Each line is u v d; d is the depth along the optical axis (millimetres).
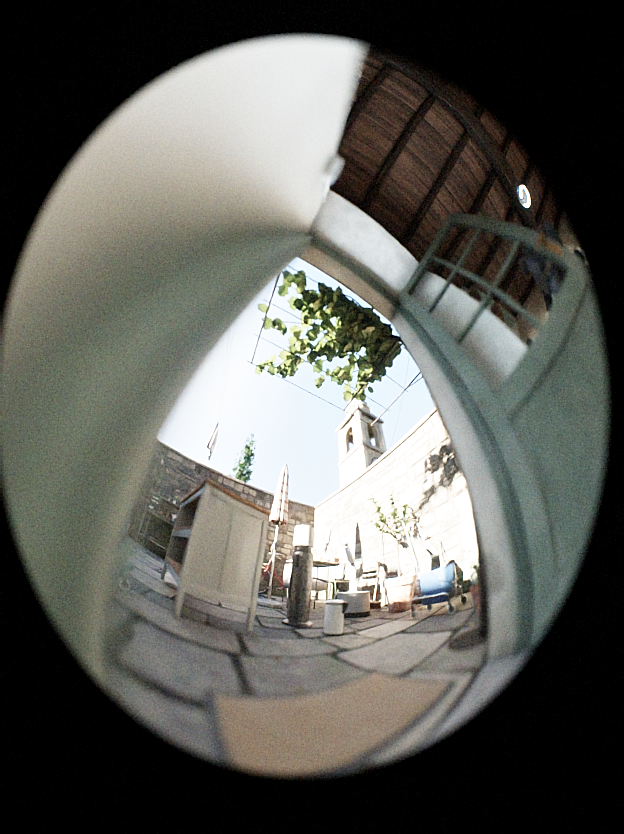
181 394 87
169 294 65
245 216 162
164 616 522
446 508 1942
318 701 215
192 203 74
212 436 2234
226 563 1029
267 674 369
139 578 827
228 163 77
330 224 1112
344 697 225
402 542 2421
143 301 55
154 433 69
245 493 5012
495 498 403
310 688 297
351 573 2111
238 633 761
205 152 51
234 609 1363
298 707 185
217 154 61
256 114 52
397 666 353
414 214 1124
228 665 362
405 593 1539
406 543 2339
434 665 241
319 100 76
